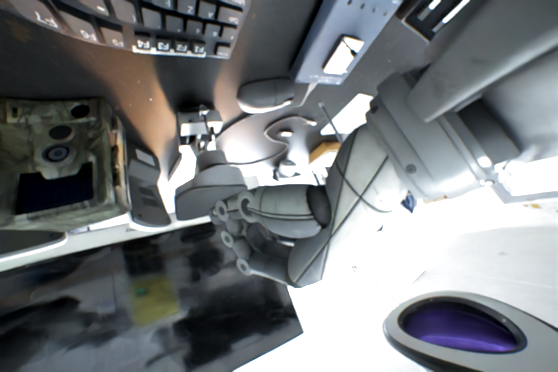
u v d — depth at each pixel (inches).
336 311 134.95
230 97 12.17
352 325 105.60
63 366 9.79
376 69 13.44
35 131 7.18
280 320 15.27
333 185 3.64
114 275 12.01
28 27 5.91
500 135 2.13
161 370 10.96
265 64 10.51
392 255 218.59
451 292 13.14
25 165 6.64
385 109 2.91
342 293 168.12
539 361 8.26
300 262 4.56
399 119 2.59
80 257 11.55
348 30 8.41
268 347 14.02
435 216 198.41
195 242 15.28
